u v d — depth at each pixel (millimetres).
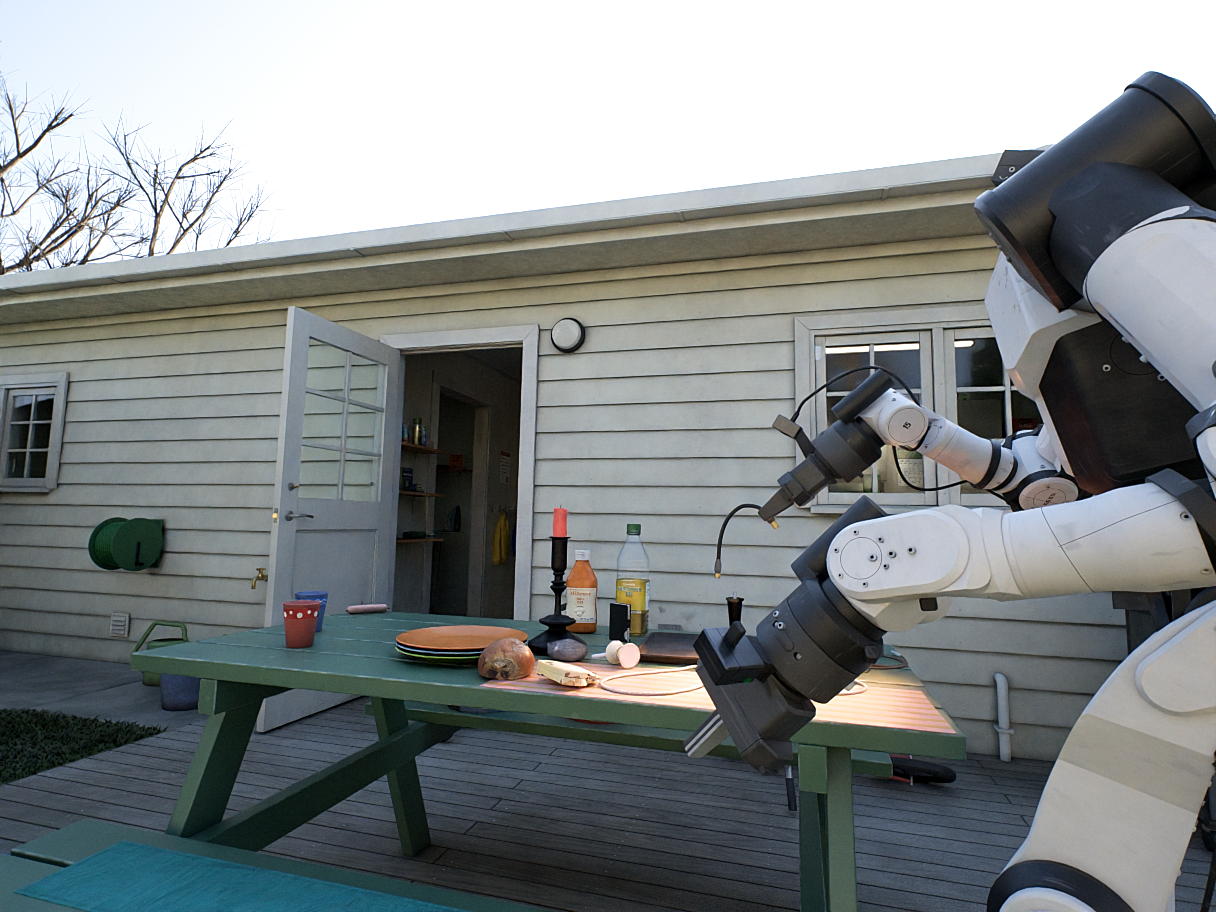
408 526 4717
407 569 4699
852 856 944
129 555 4124
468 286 3935
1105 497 453
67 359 4839
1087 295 519
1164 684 591
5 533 4828
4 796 2300
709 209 3046
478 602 5780
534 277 3817
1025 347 659
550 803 2333
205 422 4418
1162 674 592
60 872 1035
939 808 2358
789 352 3383
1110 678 626
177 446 4463
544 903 1722
